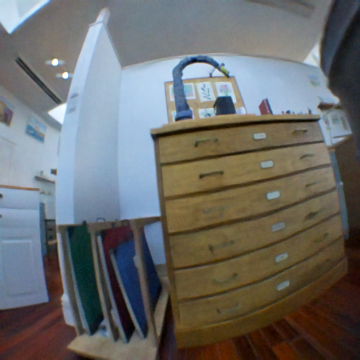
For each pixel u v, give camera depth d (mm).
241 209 555
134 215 1284
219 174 586
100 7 1128
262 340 369
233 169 590
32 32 955
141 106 1523
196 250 526
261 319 444
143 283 455
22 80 1433
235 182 578
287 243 517
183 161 612
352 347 134
